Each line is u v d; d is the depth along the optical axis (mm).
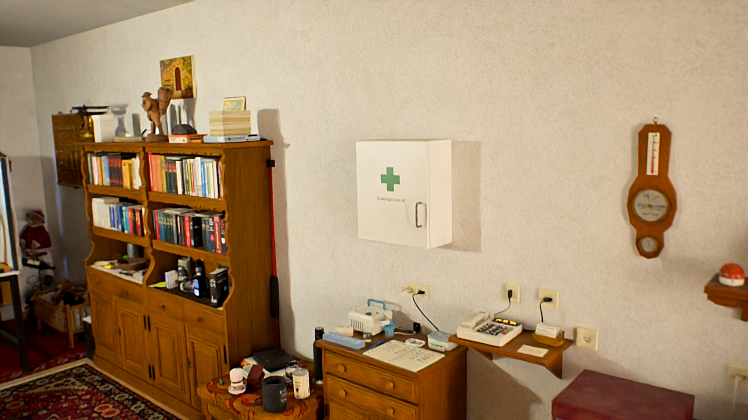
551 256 2355
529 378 2493
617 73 2093
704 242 1981
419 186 2501
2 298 5268
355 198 3005
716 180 1932
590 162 2201
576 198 2255
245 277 3320
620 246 2170
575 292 2309
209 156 3443
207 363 3410
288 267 3422
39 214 5424
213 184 3283
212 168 3269
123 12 3954
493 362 2600
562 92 2234
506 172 2434
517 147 2387
